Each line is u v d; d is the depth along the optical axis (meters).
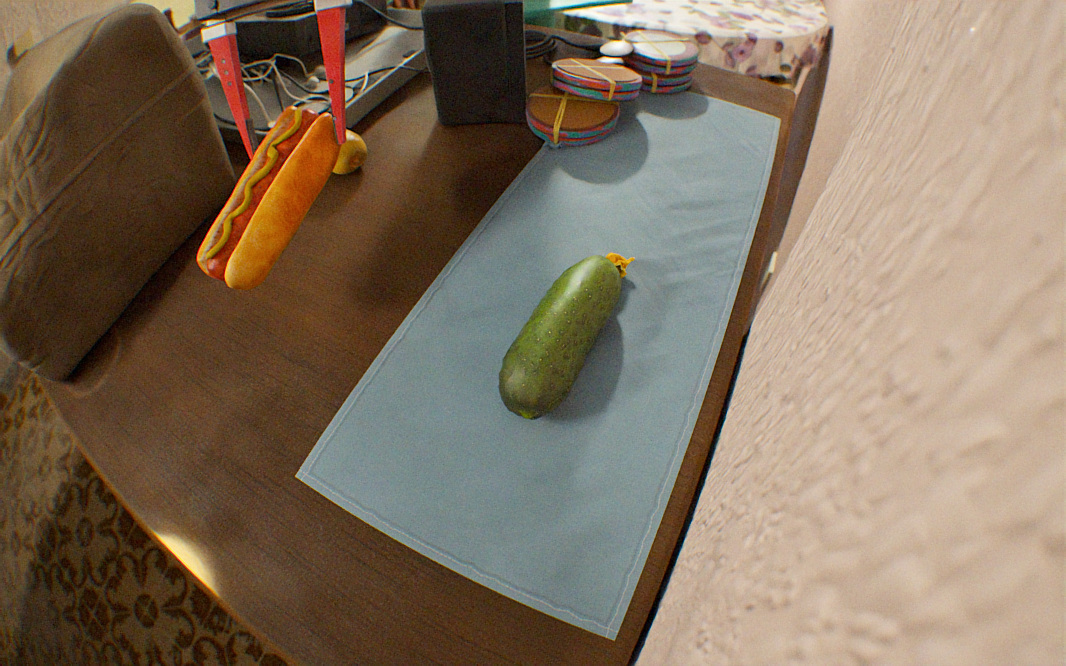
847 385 0.138
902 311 0.115
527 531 0.292
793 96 0.607
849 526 0.099
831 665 0.076
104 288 0.336
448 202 0.457
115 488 0.280
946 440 0.074
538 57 0.622
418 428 0.329
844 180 0.226
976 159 0.090
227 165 0.442
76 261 0.296
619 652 0.252
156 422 0.317
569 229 0.437
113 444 0.301
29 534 0.914
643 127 0.534
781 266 1.084
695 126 0.541
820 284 0.214
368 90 0.521
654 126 0.537
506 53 0.455
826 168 0.888
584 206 0.455
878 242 0.150
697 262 0.420
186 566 0.258
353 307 0.385
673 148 0.513
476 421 0.333
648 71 0.566
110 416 0.314
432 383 0.349
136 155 0.327
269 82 0.591
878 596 0.074
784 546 0.134
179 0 1.436
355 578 0.269
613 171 0.486
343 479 0.305
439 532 0.289
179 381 0.339
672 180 0.482
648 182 0.478
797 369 0.204
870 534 0.088
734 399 0.342
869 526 0.090
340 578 0.268
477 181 0.474
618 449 0.325
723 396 0.351
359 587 0.266
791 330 0.243
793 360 0.217
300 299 0.389
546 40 0.622
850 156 0.226
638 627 0.261
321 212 0.449
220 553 0.267
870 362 0.126
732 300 0.398
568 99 0.520
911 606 0.062
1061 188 0.054
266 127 0.520
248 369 0.349
